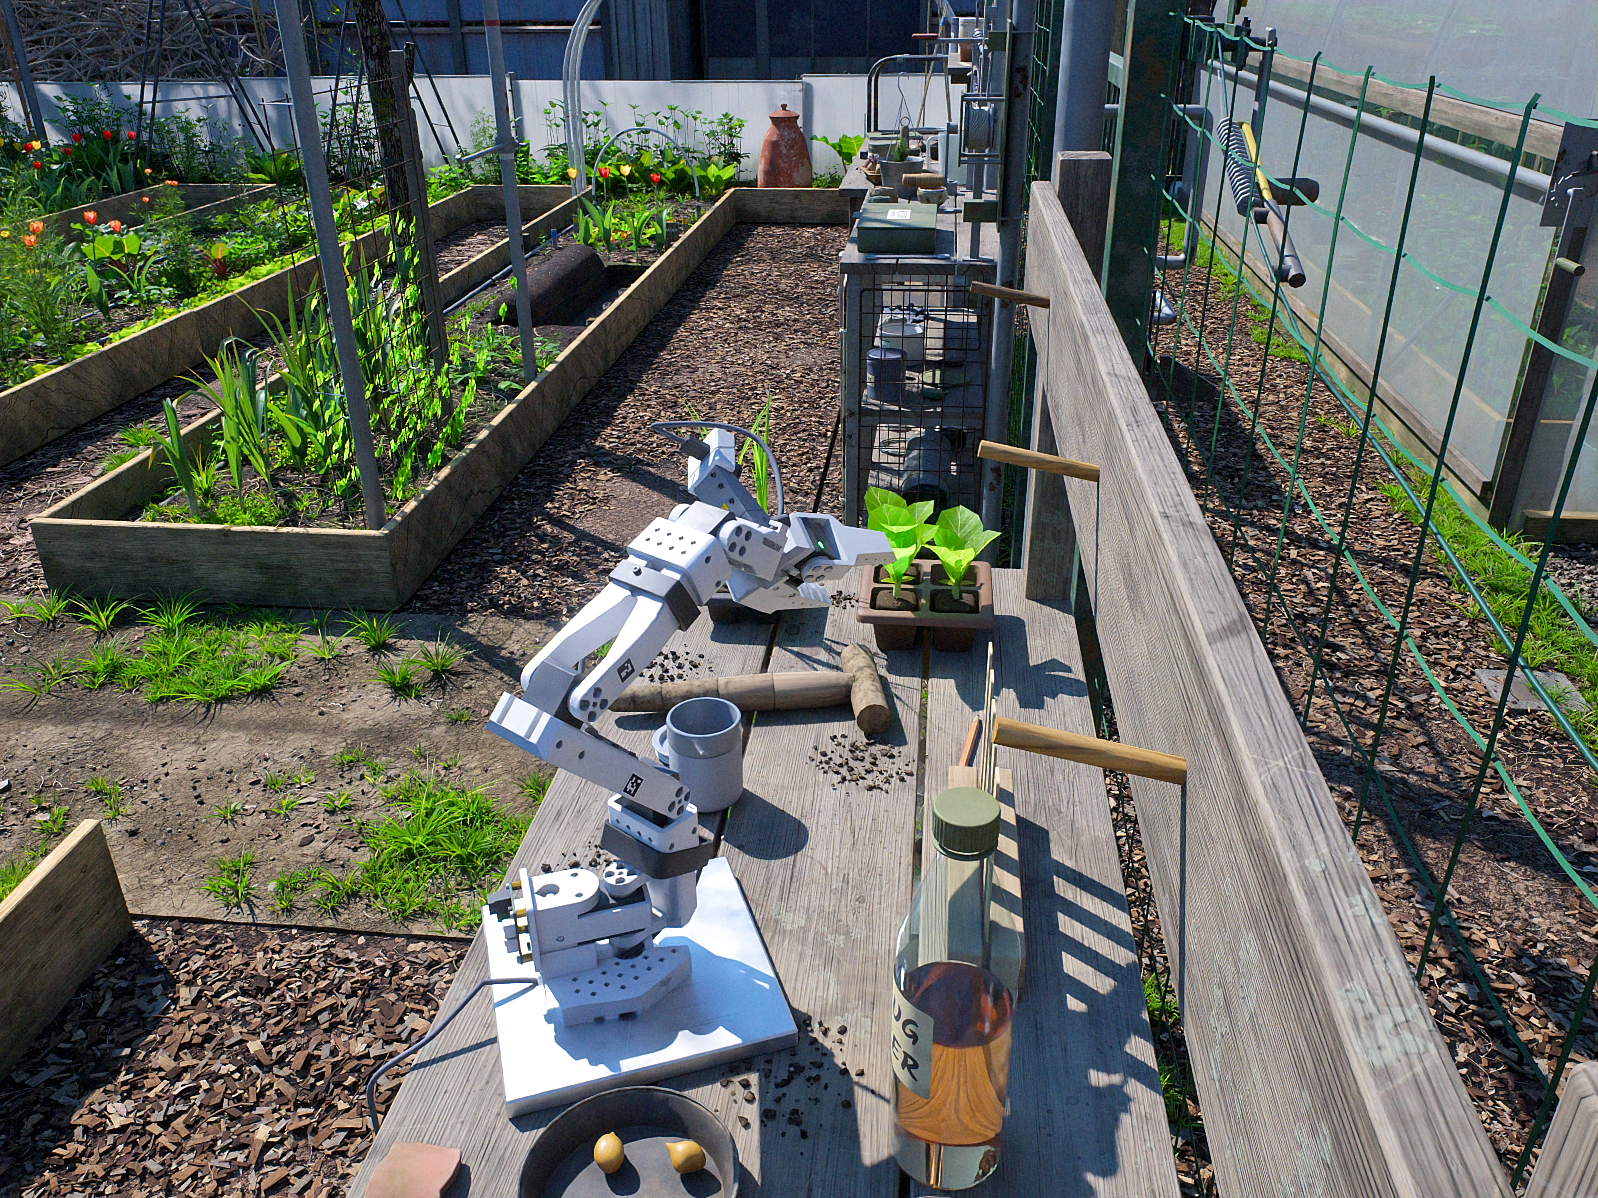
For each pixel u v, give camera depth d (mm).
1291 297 5067
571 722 691
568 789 1021
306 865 2104
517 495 3612
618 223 6526
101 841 1896
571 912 766
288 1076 1709
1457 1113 220
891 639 1214
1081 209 1140
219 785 2318
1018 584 1354
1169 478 495
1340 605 2921
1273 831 293
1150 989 1824
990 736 836
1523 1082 1682
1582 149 2833
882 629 1208
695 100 8125
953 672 1185
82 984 1859
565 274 5251
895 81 7937
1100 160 1120
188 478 3141
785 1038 766
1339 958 254
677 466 3804
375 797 2285
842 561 816
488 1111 732
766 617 1265
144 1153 1586
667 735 973
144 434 4031
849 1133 716
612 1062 745
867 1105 733
